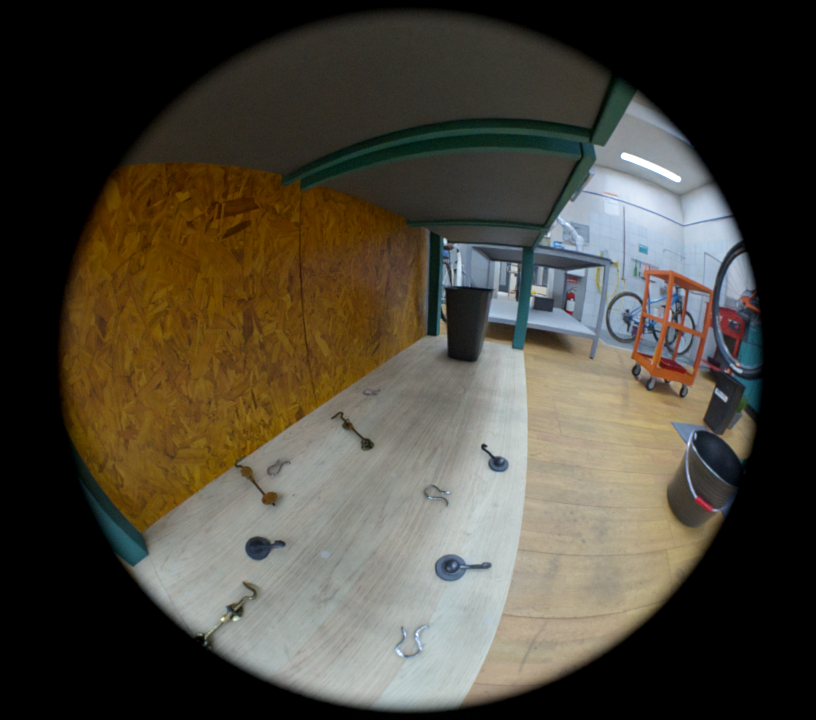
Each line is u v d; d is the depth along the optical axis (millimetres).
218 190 242
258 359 433
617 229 2324
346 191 355
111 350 134
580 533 376
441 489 362
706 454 277
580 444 709
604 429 767
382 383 741
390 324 960
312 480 363
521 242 816
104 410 117
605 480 518
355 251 662
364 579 204
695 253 1359
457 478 385
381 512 315
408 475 394
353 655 94
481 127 140
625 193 1970
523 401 636
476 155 210
